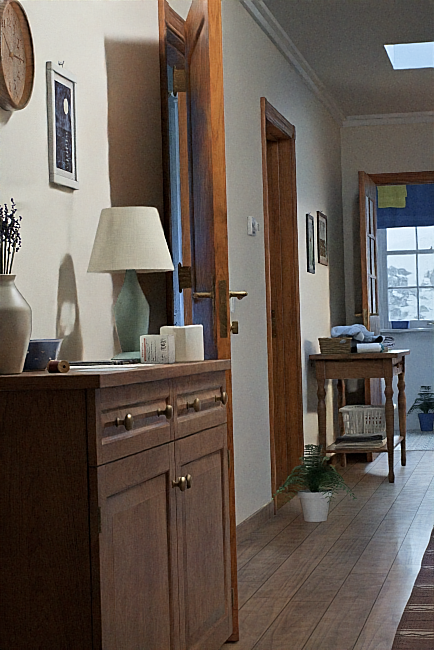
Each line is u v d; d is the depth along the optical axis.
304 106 9.284
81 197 4.256
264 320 7.470
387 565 5.787
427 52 9.319
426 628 4.516
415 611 4.796
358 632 4.508
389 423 8.945
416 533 6.679
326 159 10.394
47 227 3.928
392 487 8.685
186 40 5.270
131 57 4.892
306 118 9.364
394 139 11.298
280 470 8.586
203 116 4.697
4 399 2.888
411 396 13.800
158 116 5.258
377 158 11.321
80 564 2.858
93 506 2.855
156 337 3.719
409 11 7.684
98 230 4.046
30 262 3.777
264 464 7.338
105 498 2.905
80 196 4.246
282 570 5.736
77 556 2.859
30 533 2.877
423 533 6.673
